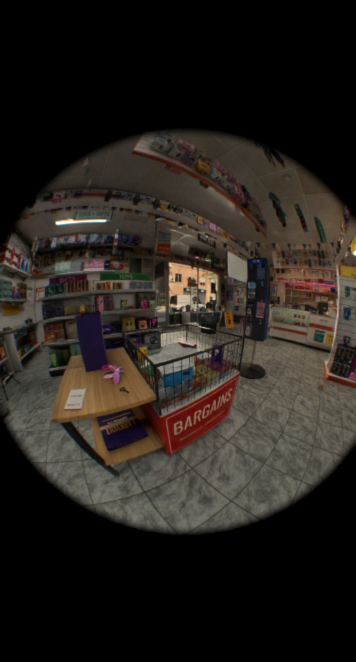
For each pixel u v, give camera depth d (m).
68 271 2.305
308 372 1.333
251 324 1.382
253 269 1.309
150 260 4.216
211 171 0.521
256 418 0.834
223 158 0.471
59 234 1.405
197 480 0.383
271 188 0.759
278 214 0.916
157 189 1.143
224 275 5.831
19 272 0.855
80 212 0.852
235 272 0.566
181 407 0.496
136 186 0.984
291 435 0.539
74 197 0.588
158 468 0.461
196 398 0.546
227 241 2.736
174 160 0.363
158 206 1.381
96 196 0.817
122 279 1.870
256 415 0.868
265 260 1.172
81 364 0.541
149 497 0.246
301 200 0.677
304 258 2.063
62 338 1.309
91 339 0.489
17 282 0.925
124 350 0.802
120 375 0.506
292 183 0.461
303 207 0.798
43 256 1.688
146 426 0.621
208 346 2.735
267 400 1.026
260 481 0.286
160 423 0.454
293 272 3.607
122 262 3.422
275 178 0.531
